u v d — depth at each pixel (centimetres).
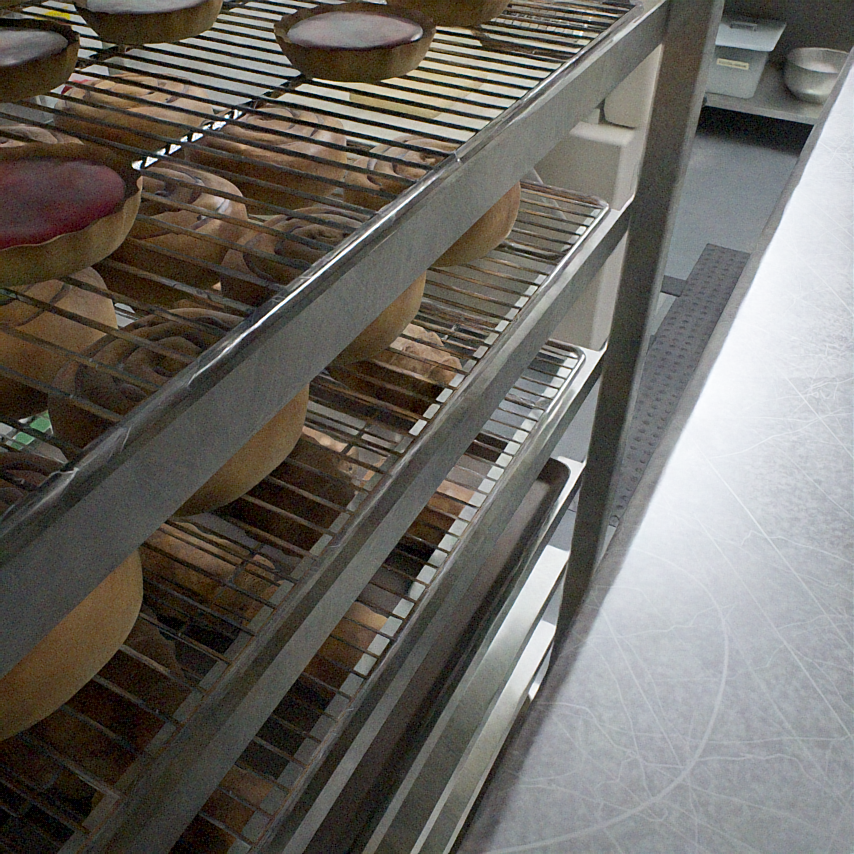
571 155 204.5
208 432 19.9
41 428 154.5
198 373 20.3
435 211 27.2
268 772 50.1
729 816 13.3
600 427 63.8
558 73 35.9
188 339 33.4
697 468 19.2
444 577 44.7
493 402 39.6
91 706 35.2
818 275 25.6
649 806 13.4
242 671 27.3
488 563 62.1
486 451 70.2
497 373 38.7
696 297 279.4
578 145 202.1
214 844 43.4
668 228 52.1
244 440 21.4
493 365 42.7
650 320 57.4
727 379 21.7
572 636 16.0
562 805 13.4
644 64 190.6
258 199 49.0
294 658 28.6
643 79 192.7
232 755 26.8
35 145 26.3
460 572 44.5
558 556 77.7
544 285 44.6
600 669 15.3
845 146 32.8
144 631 38.1
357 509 32.4
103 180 24.8
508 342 44.2
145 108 52.6
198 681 54.6
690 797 13.5
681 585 16.7
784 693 14.9
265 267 38.0
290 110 52.2
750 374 21.9
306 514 43.5
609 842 13.0
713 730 14.4
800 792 13.6
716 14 44.2
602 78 38.5
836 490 18.7
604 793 13.6
